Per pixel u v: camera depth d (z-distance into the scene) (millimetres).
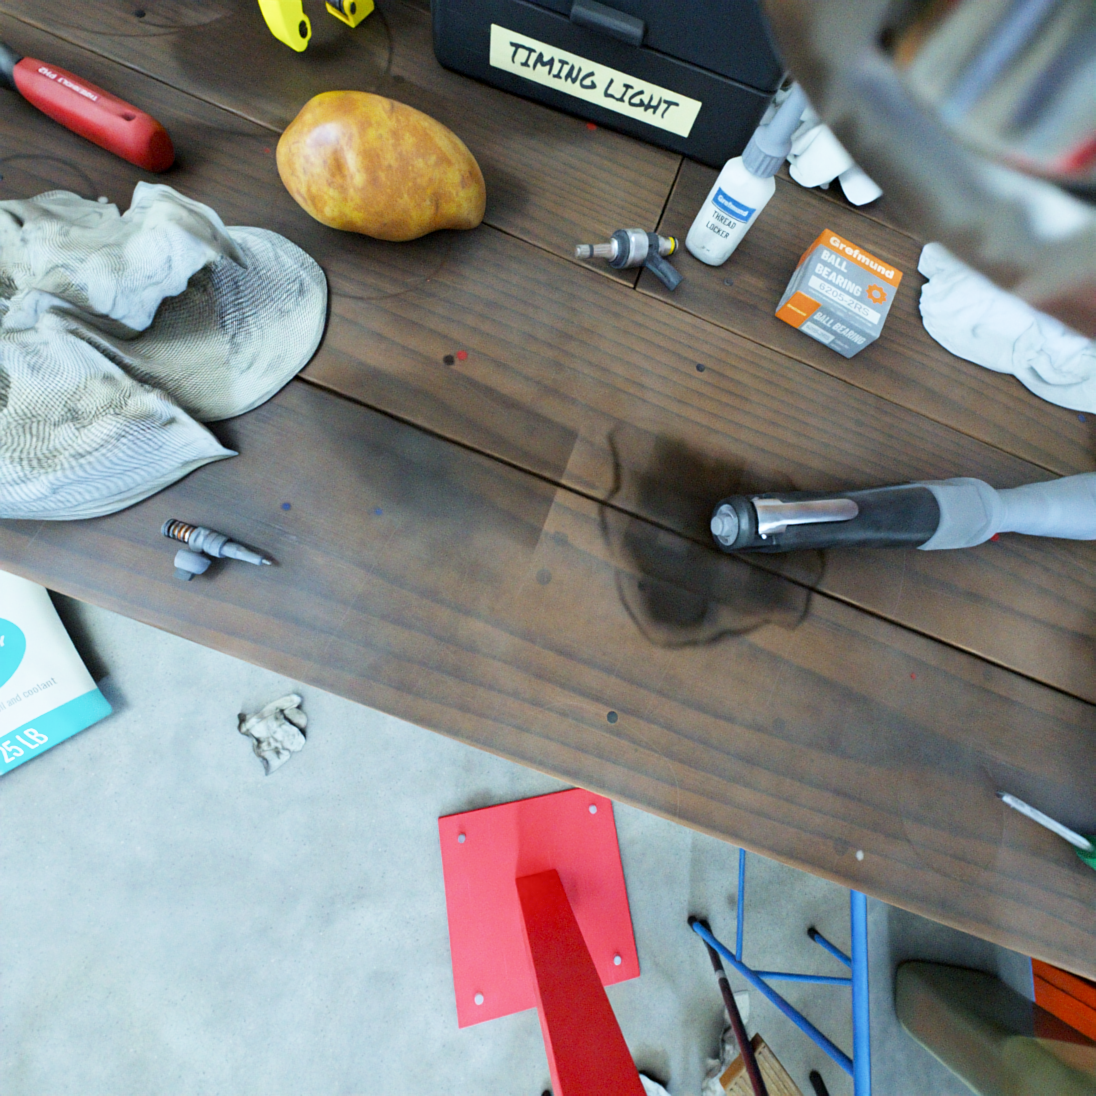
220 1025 911
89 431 187
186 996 913
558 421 251
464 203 240
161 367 212
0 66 231
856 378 288
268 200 256
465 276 263
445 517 231
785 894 1115
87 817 954
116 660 1023
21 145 242
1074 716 256
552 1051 597
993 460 288
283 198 258
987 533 234
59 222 196
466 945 988
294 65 279
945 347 304
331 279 251
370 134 211
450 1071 946
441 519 230
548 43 267
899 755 237
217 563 211
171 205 200
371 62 288
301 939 960
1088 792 247
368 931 979
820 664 242
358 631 213
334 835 1009
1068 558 280
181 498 215
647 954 1044
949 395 295
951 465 283
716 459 260
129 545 207
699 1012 1034
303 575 215
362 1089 920
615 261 266
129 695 1012
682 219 296
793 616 246
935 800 234
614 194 292
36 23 260
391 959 974
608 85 278
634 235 259
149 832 963
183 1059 891
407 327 251
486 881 1020
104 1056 876
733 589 244
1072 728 255
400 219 236
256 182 258
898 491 232
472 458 240
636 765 217
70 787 961
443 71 295
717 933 1074
